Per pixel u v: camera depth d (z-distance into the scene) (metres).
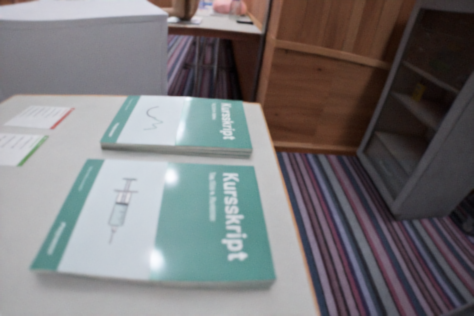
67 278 0.254
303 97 1.578
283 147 1.798
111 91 0.857
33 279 0.244
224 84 2.721
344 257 1.155
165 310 0.249
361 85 1.545
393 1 1.205
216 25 1.745
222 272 0.276
